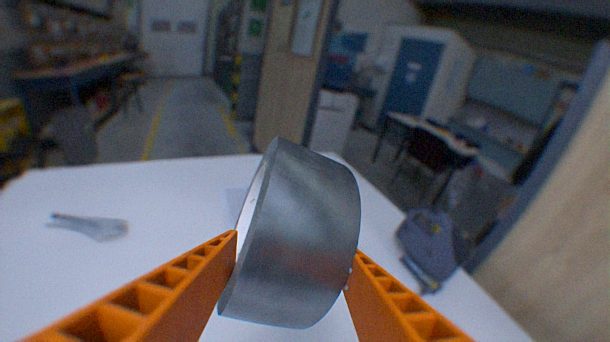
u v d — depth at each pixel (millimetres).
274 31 1753
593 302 279
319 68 1213
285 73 1628
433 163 2035
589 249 301
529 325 406
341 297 418
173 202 547
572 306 319
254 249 80
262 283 82
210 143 2561
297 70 1461
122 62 2907
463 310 412
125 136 2279
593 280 286
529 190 427
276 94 1808
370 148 3593
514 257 467
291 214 88
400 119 2574
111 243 379
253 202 173
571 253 337
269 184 88
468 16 3336
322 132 1483
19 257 259
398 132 3870
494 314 402
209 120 3250
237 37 2734
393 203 2228
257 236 80
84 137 1498
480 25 3189
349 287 91
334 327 357
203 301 62
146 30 5422
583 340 281
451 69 3040
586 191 311
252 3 2512
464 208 1461
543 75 2346
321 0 1085
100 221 398
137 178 590
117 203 481
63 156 1570
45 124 1637
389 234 624
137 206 495
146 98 3813
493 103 3137
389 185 2568
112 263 343
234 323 327
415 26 3145
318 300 90
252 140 2477
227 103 4309
